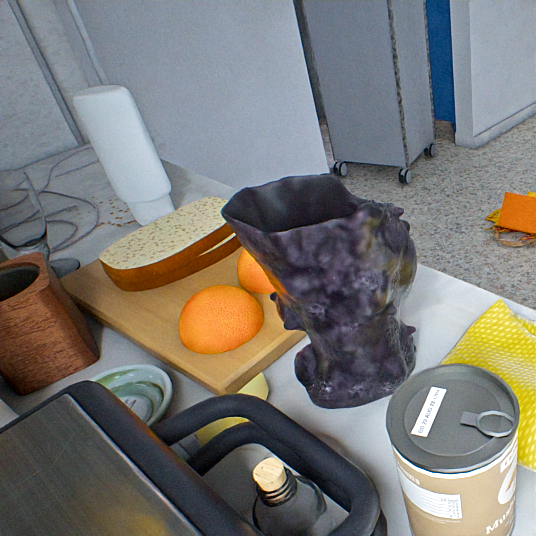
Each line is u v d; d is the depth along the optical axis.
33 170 0.833
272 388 0.448
